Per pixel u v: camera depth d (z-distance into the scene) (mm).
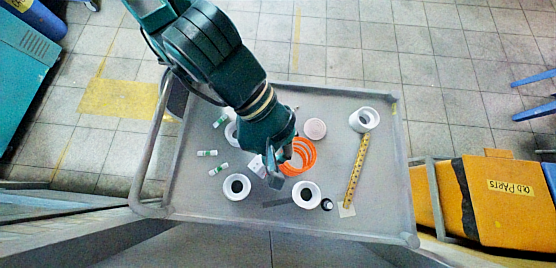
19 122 1187
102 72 1401
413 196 889
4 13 1077
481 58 1459
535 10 1616
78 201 873
